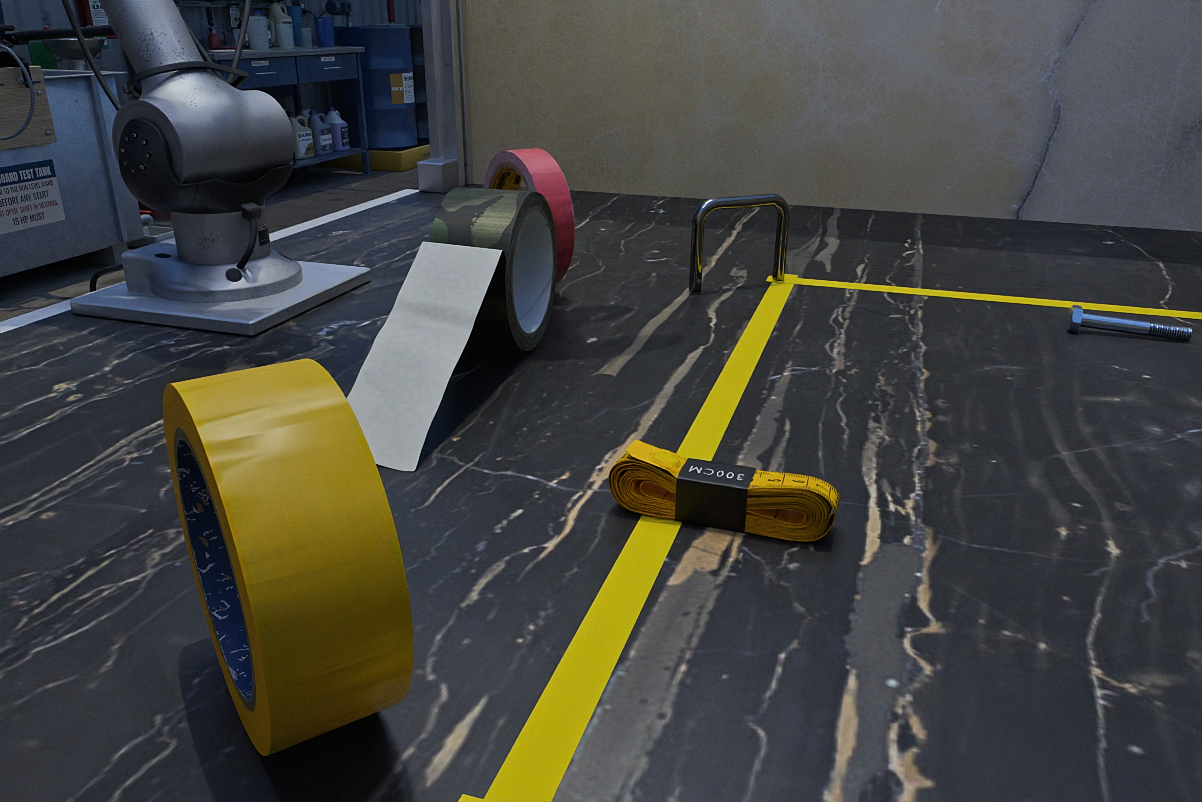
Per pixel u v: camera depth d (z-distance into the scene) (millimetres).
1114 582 358
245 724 275
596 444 468
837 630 328
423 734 278
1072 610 340
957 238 921
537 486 426
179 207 625
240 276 664
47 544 375
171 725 281
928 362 586
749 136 1065
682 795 257
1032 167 989
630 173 1123
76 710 286
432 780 261
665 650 316
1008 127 981
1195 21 898
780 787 260
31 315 666
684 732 280
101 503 407
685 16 1037
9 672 302
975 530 393
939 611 339
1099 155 965
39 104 3823
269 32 6208
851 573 362
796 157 1058
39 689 295
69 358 576
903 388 544
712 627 329
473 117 1157
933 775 265
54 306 687
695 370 568
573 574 359
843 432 485
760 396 530
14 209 3805
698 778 263
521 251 618
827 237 919
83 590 345
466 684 299
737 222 982
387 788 259
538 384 544
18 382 538
